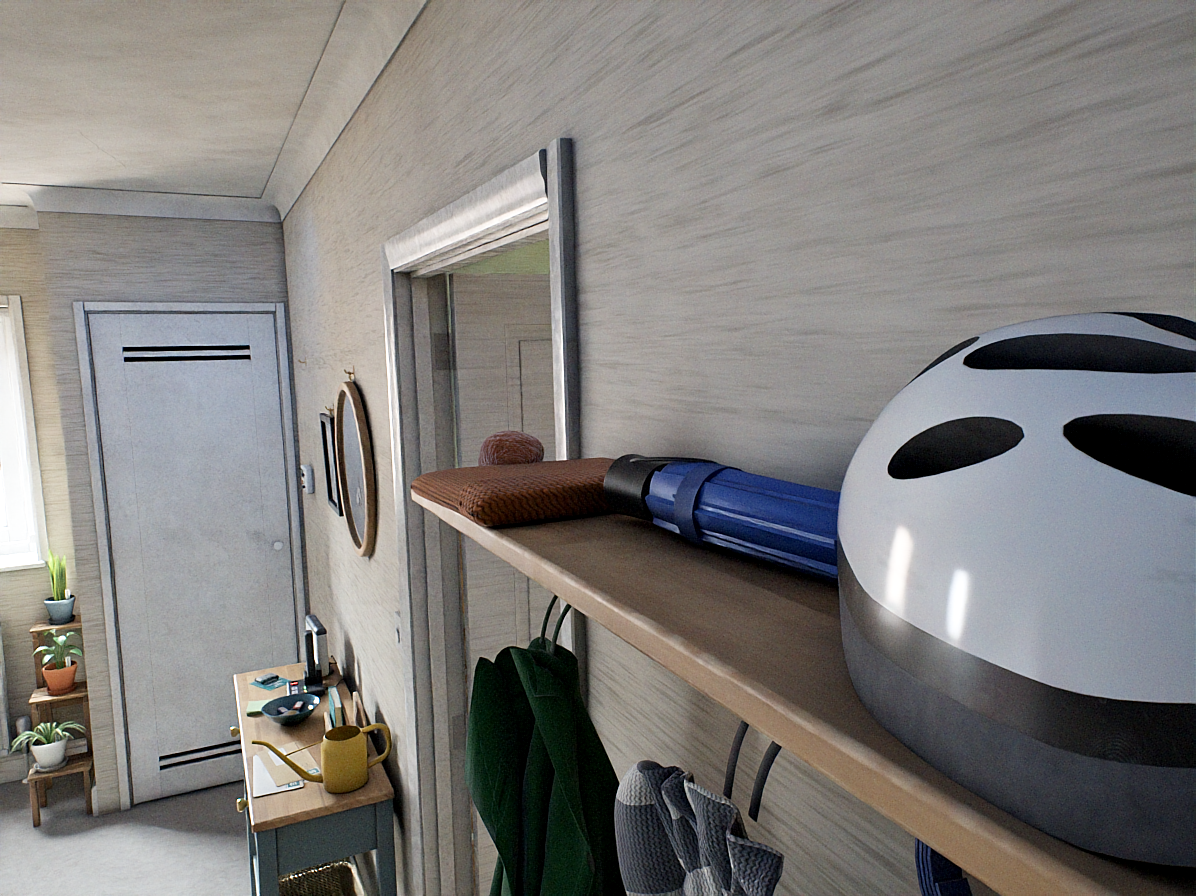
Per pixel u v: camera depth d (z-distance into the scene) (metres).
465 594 1.843
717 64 0.659
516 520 0.608
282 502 3.704
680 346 0.739
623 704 0.900
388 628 2.104
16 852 3.307
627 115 0.795
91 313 3.392
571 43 0.894
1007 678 0.231
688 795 0.522
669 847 0.578
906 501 0.279
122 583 3.483
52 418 3.787
